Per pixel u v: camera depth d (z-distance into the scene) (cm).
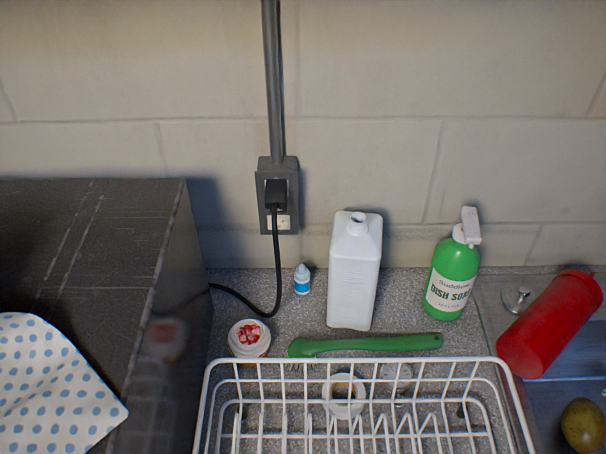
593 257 86.4
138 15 57.8
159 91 64.8
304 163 72.7
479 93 64.6
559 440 80.8
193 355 64.8
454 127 68.2
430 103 65.7
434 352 75.3
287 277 86.8
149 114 67.2
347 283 70.3
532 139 69.4
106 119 67.7
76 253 52.3
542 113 66.5
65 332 44.8
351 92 64.7
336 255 66.8
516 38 59.3
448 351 75.4
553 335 68.3
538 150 70.7
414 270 87.5
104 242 53.4
